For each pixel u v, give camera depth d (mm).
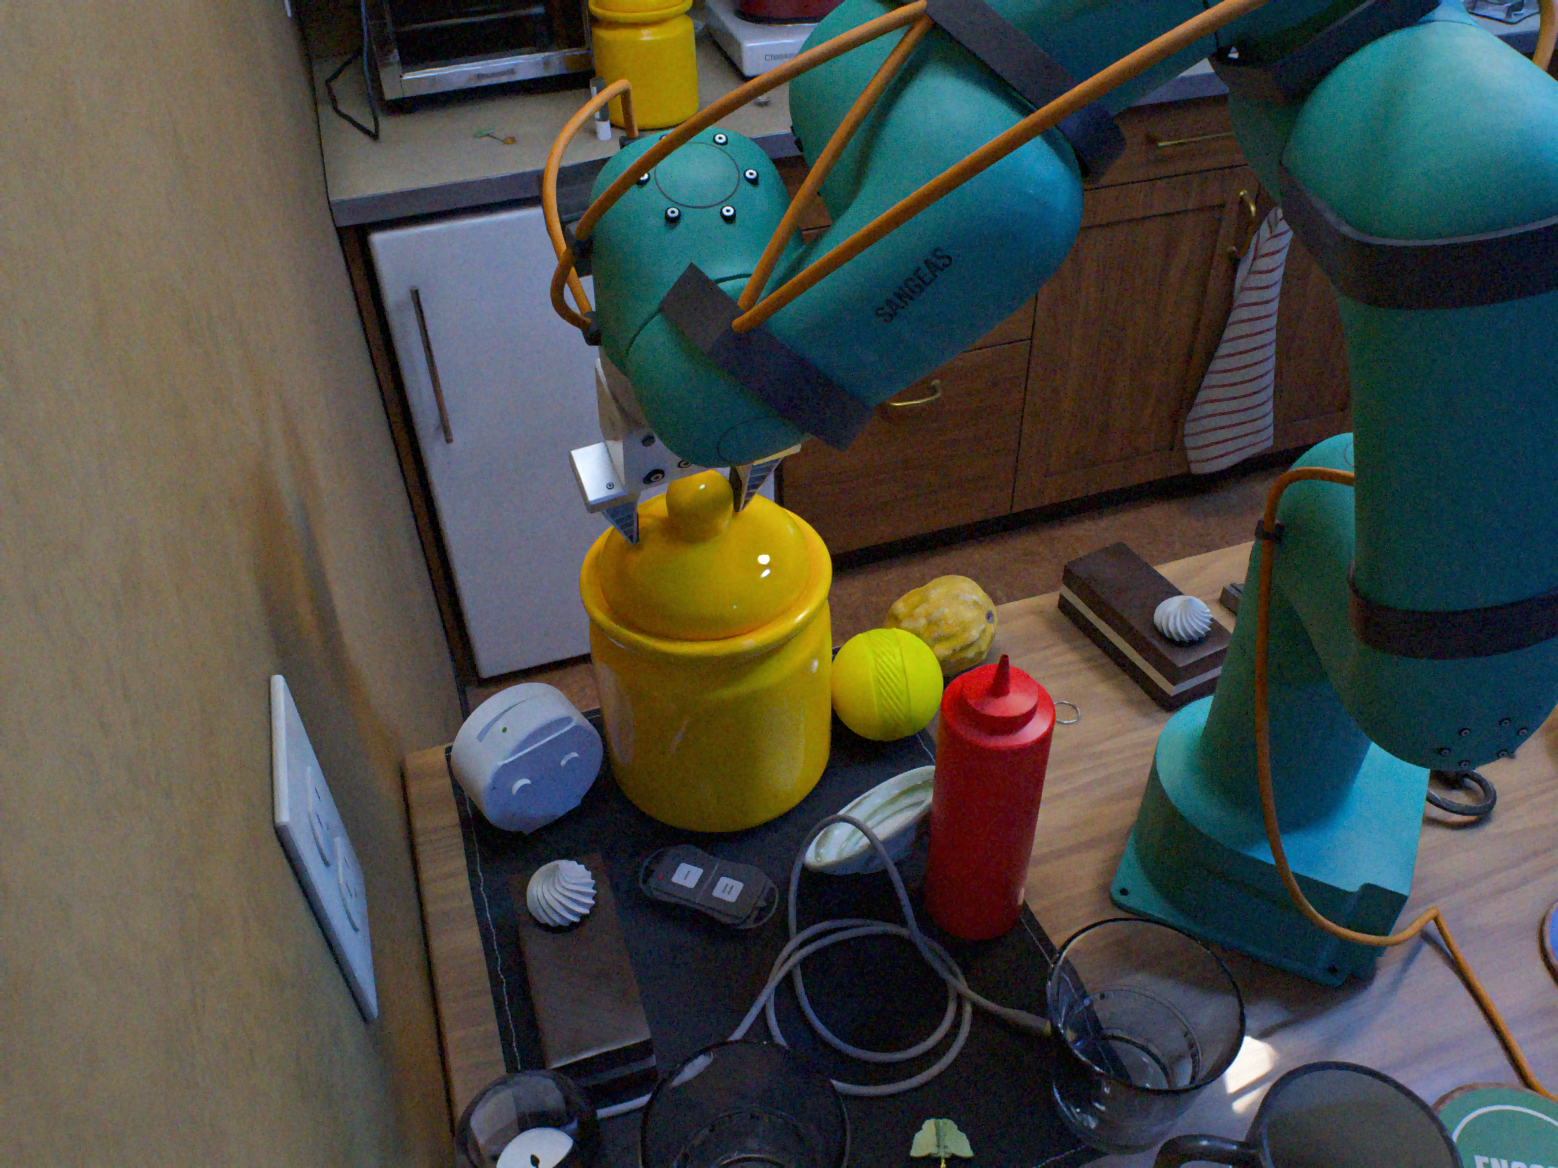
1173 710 806
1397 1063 615
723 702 655
